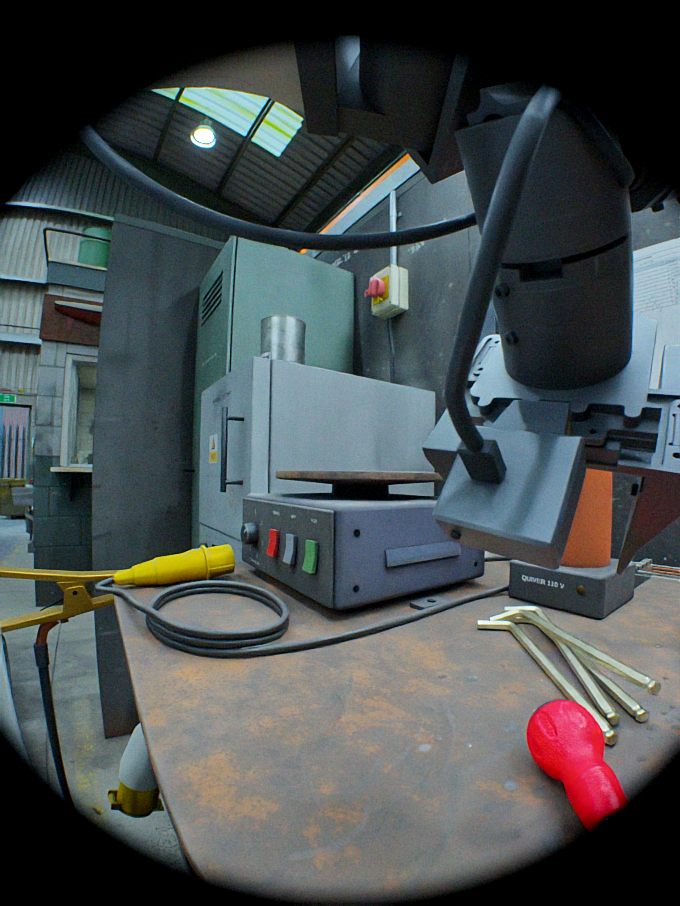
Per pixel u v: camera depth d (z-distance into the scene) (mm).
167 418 1414
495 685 268
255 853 129
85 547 2734
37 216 5574
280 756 193
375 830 145
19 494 3480
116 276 1297
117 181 6324
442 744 204
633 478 661
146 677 267
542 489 119
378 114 141
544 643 337
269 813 153
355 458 862
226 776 175
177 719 220
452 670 293
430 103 129
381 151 5947
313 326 1300
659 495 138
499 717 228
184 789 163
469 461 124
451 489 136
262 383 733
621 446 141
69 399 2712
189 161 6651
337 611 428
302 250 6351
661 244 599
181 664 292
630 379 144
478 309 82
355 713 236
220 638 307
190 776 172
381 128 148
